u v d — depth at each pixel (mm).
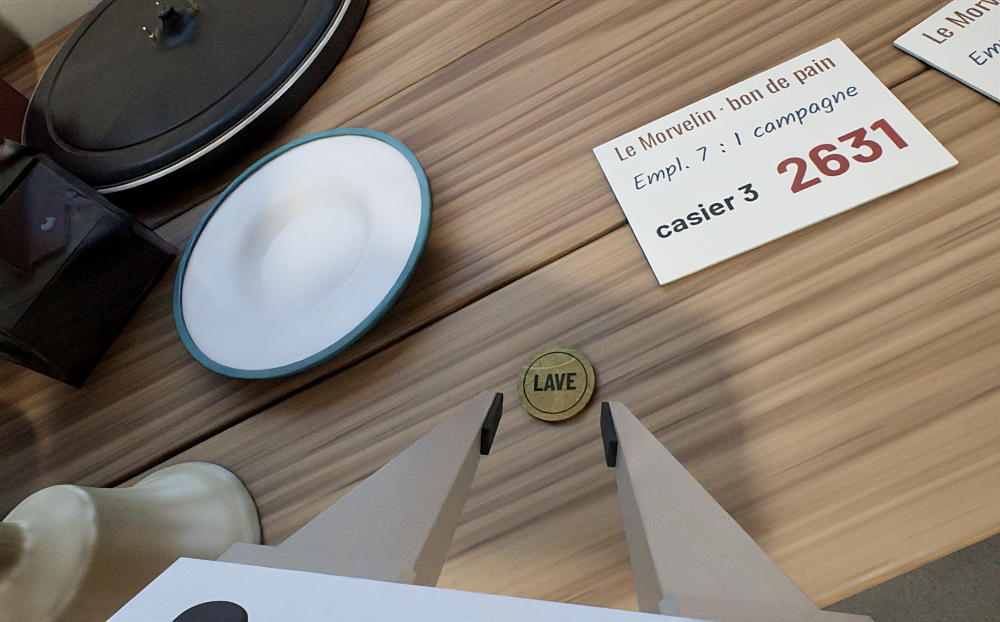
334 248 271
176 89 350
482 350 228
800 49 243
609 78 270
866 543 162
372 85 325
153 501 209
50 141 371
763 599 78
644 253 224
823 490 171
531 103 279
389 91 318
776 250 208
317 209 286
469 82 300
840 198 206
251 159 330
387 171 269
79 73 401
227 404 256
